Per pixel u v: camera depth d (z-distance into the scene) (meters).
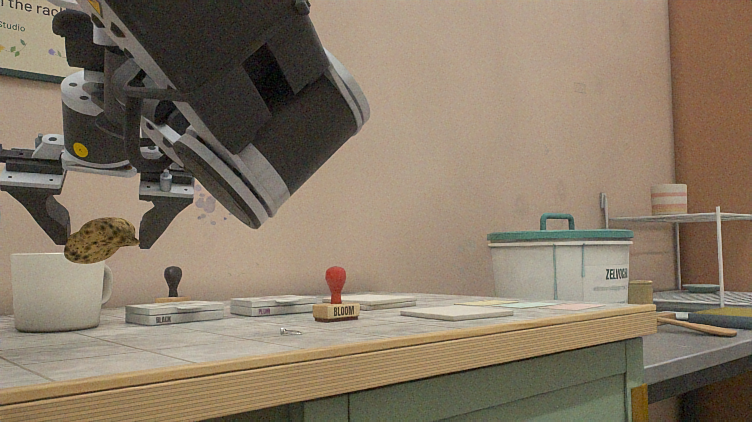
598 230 1.218
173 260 1.116
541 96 1.836
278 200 0.320
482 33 1.683
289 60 0.282
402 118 1.483
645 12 2.260
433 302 1.057
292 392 0.543
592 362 0.872
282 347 0.581
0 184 0.510
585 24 2.005
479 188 1.643
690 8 2.315
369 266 1.397
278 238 1.254
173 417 0.477
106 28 0.274
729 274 2.197
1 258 0.948
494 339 0.714
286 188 0.319
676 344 1.251
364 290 1.384
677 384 1.163
